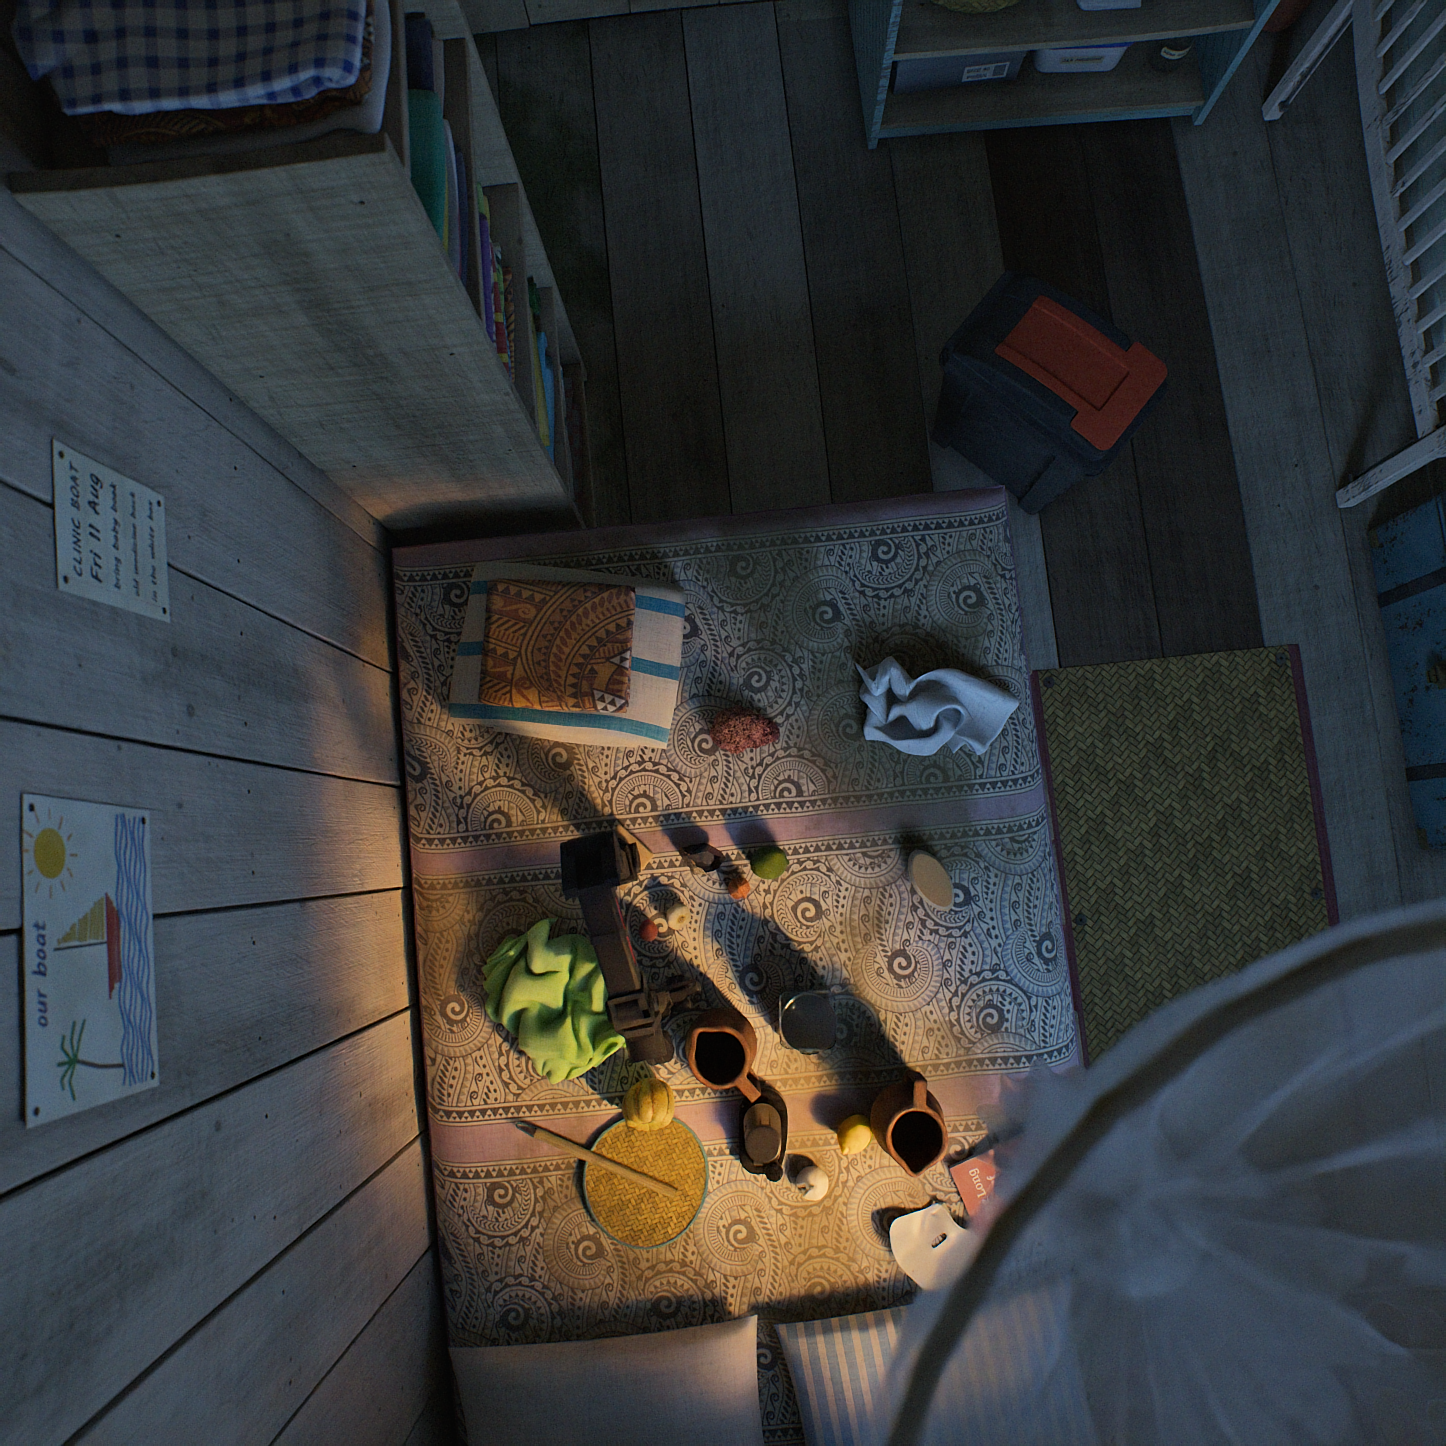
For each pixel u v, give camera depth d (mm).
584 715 1942
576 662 1935
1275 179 2710
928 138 2734
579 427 2530
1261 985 407
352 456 1775
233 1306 1240
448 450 1792
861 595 2056
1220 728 2548
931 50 2400
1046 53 2586
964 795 2008
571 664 1935
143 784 1185
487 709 1959
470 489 1983
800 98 2753
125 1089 1076
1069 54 2588
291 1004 1517
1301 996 403
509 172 1832
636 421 2660
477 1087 1962
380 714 2016
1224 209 2701
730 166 2733
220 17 1039
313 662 1718
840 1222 1927
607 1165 1923
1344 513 2605
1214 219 2698
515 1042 1970
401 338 1404
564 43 2783
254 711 1487
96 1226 1011
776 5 2786
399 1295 1790
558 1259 1925
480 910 2000
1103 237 2696
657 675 1971
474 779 2028
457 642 2057
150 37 1033
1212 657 2567
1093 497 2619
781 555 2068
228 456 1478
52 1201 954
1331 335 2658
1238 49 2473
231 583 1454
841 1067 1959
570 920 1995
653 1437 1774
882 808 2009
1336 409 2636
